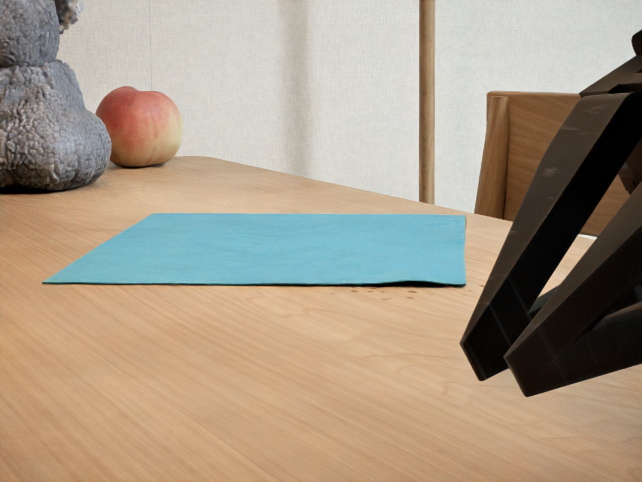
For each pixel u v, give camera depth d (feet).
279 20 5.593
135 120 4.206
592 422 1.504
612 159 1.071
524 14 6.099
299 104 5.680
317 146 5.741
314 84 5.698
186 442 1.443
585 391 1.631
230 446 1.428
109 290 2.289
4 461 1.385
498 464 1.362
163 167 4.325
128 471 1.350
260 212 3.246
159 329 1.988
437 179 6.014
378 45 5.804
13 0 3.650
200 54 5.465
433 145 5.362
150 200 3.492
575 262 2.523
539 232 1.041
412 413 1.544
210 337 1.934
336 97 5.750
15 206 3.395
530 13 6.112
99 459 1.388
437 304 2.151
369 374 1.720
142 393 1.639
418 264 2.454
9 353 1.848
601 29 6.289
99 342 1.909
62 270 2.458
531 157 4.529
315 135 5.730
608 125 1.069
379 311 2.101
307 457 1.389
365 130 5.829
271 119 5.634
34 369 1.760
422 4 5.278
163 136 4.253
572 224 1.054
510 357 0.950
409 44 5.868
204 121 5.509
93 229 2.992
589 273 0.938
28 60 3.679
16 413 1.558
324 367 1.757
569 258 2.567
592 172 1.062
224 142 5.557
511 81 6.114
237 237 2.817
